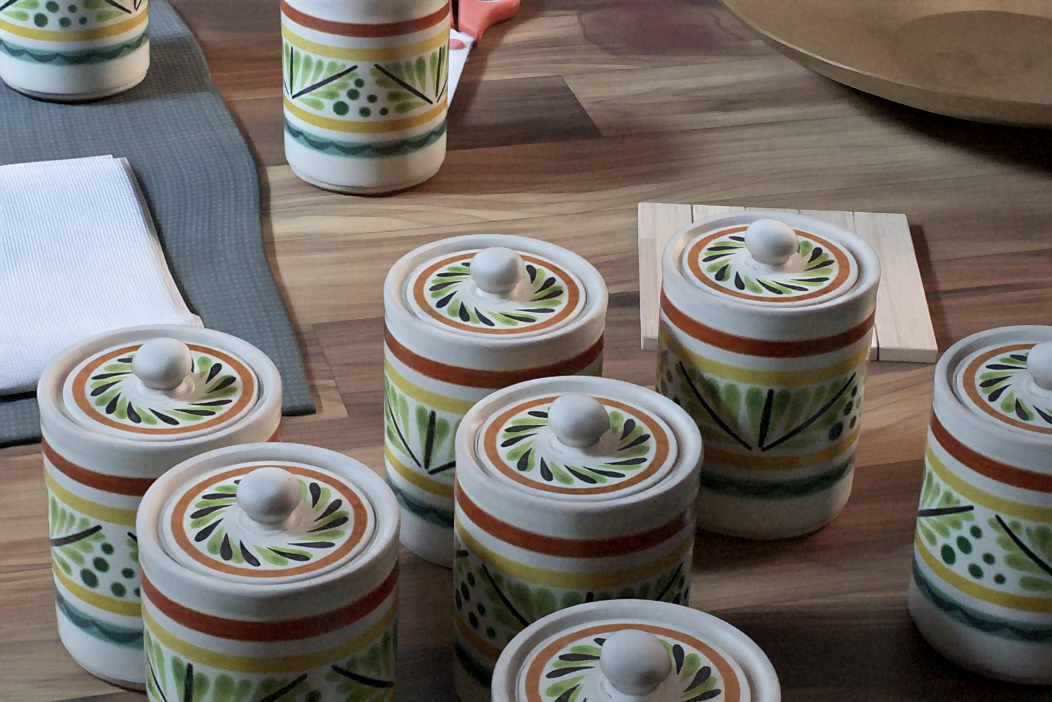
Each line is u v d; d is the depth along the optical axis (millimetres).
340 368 980
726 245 876
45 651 813
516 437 760
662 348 872
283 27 1096
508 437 760
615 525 729
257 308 1013
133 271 1027
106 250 1043
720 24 1304
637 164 1152
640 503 728
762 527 876
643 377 982
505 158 1153
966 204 1127
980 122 1207
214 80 1219
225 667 698
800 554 878
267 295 1023
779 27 1240
